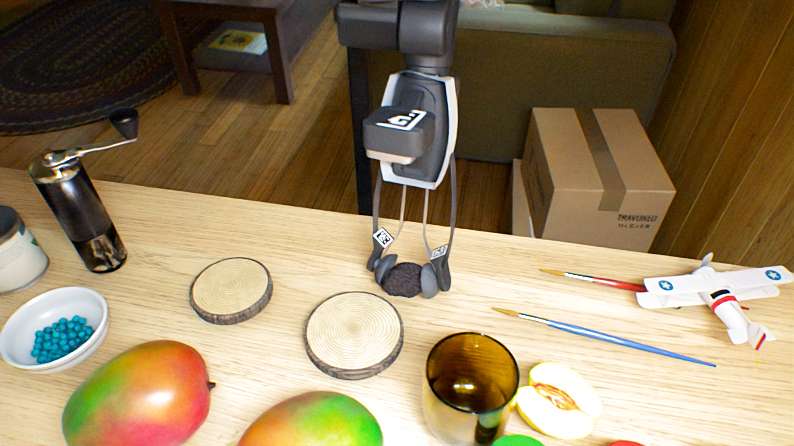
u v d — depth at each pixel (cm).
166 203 71.5
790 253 84.5
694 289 53.5
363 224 67.9
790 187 87.0
